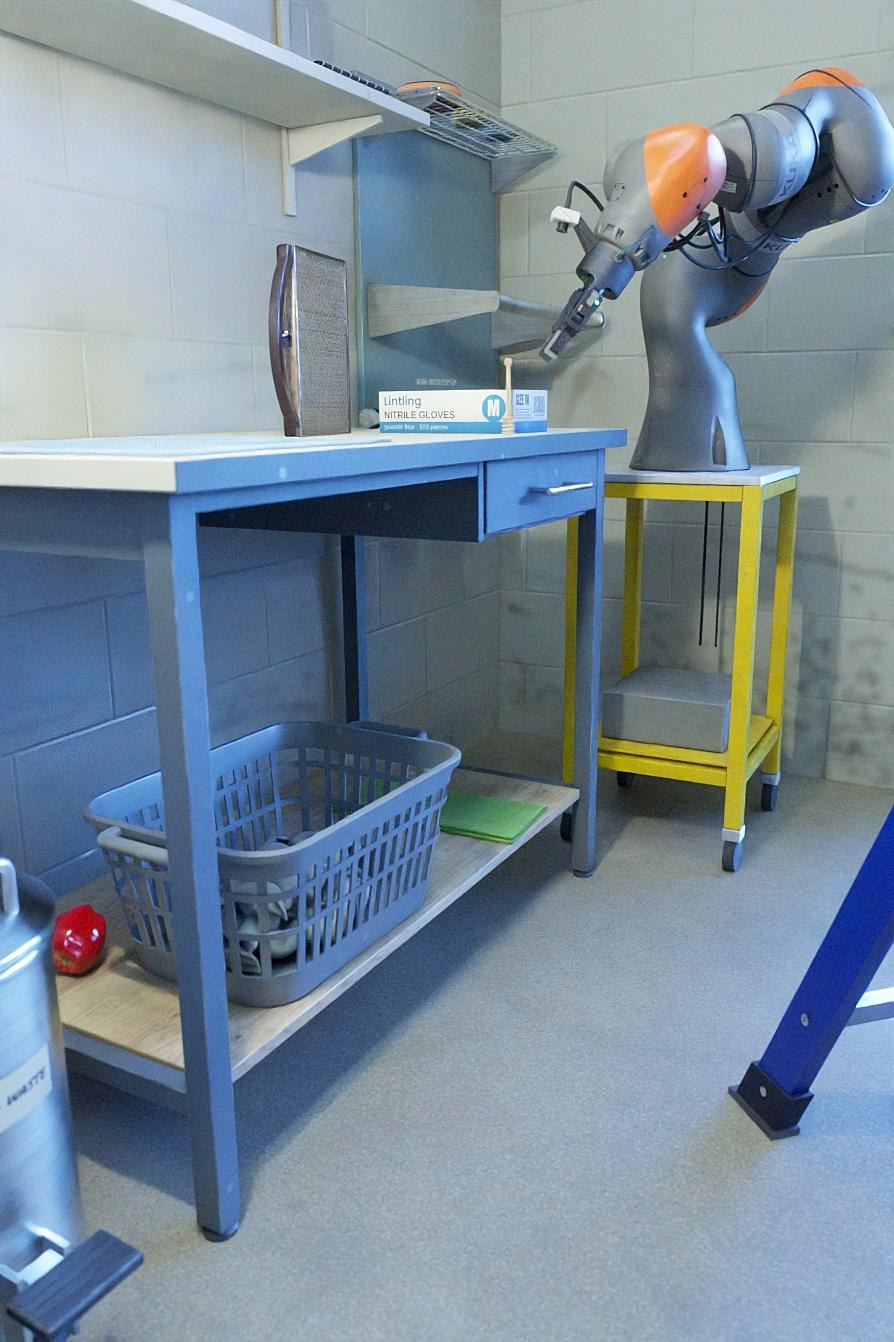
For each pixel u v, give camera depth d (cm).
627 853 223.1
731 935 188.3
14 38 146.2
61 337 158.9
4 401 151.5
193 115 177.2
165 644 103.4
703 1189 127.3
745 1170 130.4
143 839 129.1
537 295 274.2
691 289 202.5
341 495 165.3
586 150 260.2
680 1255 117.4
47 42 147.7
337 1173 130.6
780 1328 107.8
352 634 225.8
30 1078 99.7
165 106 171.6
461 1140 136.3
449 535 157.7
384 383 232.7
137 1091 121.2
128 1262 98.6
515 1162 132.2
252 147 190.4
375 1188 128.0
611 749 221.3
